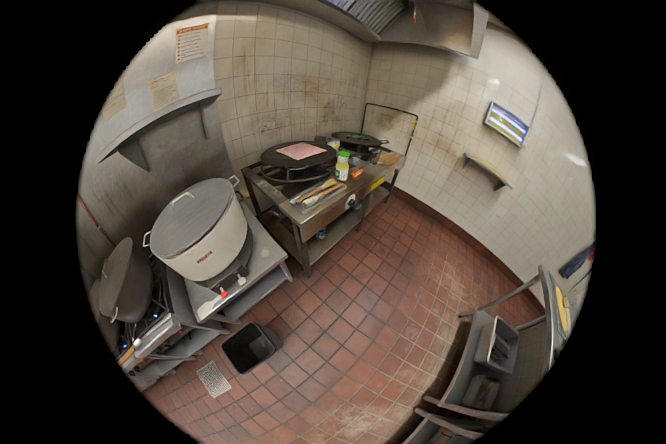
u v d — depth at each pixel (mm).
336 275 1119
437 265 1226
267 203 1325
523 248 766
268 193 669
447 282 1087
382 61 939
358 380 556
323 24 421
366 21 398
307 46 555
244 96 588
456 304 917
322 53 674
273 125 905
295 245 1057
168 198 513
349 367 627
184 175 560
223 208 425
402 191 1872
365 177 857
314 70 773
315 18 343
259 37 310
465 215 1347
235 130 703
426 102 1002
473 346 451
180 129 390
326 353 694
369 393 476
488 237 1182
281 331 764
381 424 259
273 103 777
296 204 622
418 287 1065
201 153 594
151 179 356
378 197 1584
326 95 1046
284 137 1052
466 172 1118
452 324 789
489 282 1033
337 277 1107
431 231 1560
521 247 792
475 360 354
